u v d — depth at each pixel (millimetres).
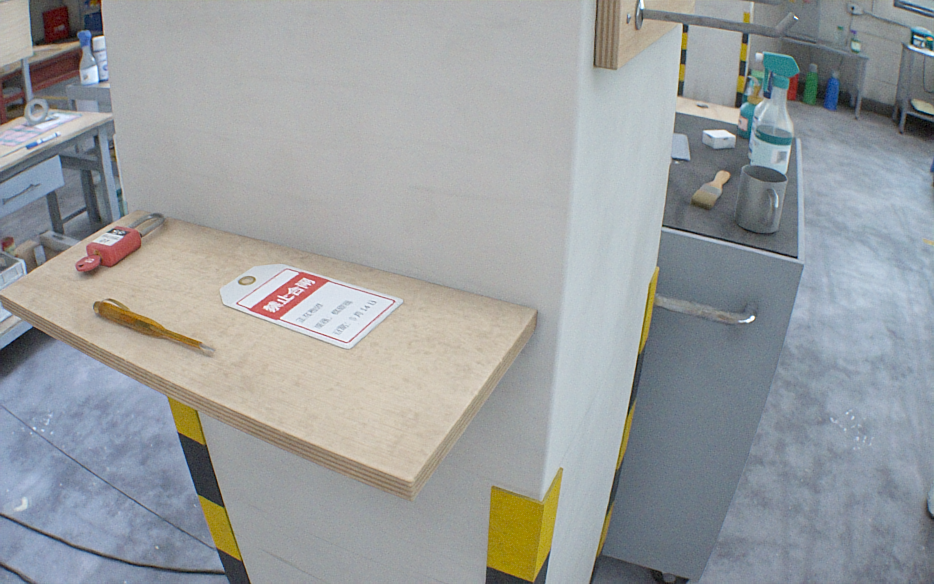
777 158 1233
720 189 1186
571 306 548
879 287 2734
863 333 2417
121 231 614
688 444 1225
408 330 509
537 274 521
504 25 443
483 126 485
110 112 5240
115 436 1931
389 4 472
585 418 734
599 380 759
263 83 554
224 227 654
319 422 421
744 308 1060
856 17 5328
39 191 2093
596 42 450
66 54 3840
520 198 499
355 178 556
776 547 1575
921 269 2895
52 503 1663
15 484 1705
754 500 1726
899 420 1959
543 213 496
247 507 888
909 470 1754
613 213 625
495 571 703
